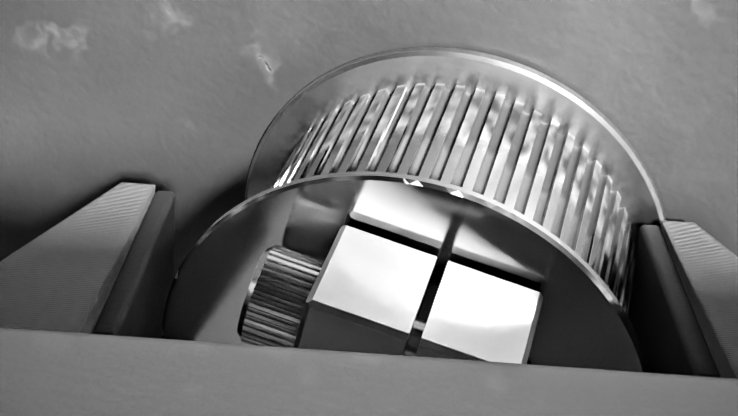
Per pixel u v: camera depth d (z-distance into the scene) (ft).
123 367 0.226
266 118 0.512
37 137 0.539
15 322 0.375
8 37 0.519
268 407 0.218
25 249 0.422
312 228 0.427
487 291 0.411
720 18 0.454
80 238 0.433
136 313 0.419
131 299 0.409
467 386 0.228
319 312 0.391
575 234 0.450
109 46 0.511
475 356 0.389
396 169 0.445
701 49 0.461
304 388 0.224
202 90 0.512
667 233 0.472
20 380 0.220
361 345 0.394
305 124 0.502
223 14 0.494
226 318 0.453
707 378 0.235
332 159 0.458
